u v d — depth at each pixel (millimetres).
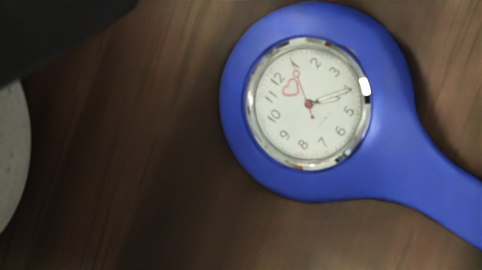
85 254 235
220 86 209
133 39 224
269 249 216
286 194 205
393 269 206
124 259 231
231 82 206
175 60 221
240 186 218
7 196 226
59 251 238
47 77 234
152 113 224
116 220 231
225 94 207
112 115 229
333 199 202
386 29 201
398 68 194
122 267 231
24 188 240
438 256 202
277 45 201
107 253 233
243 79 204
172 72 221
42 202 238
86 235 234
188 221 223
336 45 196
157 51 222
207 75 218
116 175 230
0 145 217
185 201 223
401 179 195
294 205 213
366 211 207
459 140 198
